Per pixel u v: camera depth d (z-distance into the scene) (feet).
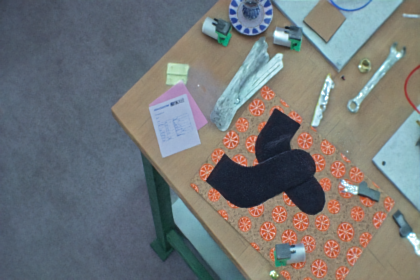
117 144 9.775
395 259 6.267
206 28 6.851
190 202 6.446
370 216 6.373
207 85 6.786
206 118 6.686
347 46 6.832
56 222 9.459
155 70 6.839
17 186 9.615
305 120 6.667
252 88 6.686
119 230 9.416
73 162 9.706
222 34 6.784
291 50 6.883
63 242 9.378
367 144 6.588
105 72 10.099
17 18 10.373
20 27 10.329
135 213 9.482
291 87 6.768
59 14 10.384
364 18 6.919
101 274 9.246
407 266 6.248
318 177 6.488
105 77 10.076
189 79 6.807
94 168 9.676
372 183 6.464
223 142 6.600
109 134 9.820
